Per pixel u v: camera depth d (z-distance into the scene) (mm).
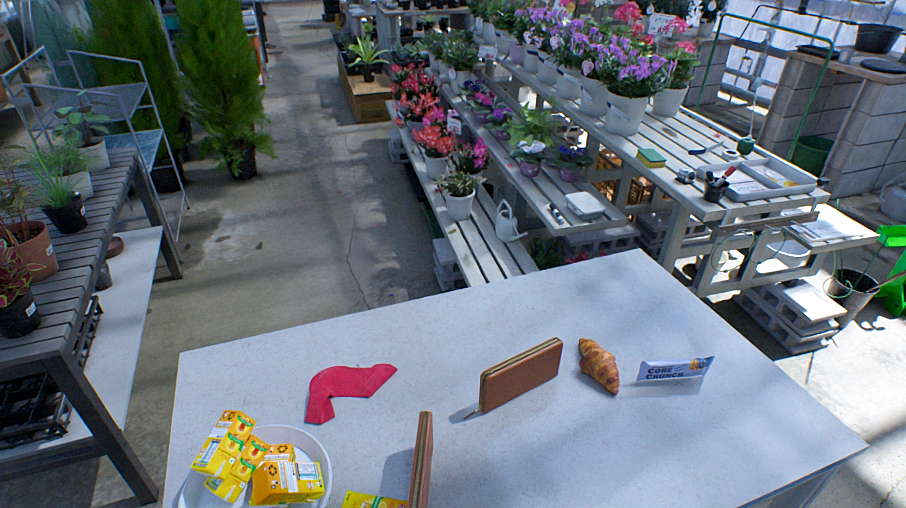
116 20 2663
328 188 3308
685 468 876
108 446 1360
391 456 899
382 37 4804
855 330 2180
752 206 1590
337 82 5341
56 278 1368
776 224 1646
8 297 1108
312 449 891
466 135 3858
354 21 6502
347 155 3750
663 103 2231
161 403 1865
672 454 899
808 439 920
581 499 831
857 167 3078
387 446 916
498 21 3140
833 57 3028
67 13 6369
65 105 2315
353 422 959
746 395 1007
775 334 2132
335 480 861
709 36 4436
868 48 3210
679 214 1715
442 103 3545
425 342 1137
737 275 2034
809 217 1669
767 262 2271
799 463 880
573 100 2465
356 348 1122
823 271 2542
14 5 5989
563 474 869
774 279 2074
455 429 946
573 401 999
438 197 2568
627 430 942
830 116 3532
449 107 4478
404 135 3270
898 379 1945
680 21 2073
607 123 2097
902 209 2922
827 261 2615
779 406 984
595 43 2162
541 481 859
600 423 956
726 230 1600
